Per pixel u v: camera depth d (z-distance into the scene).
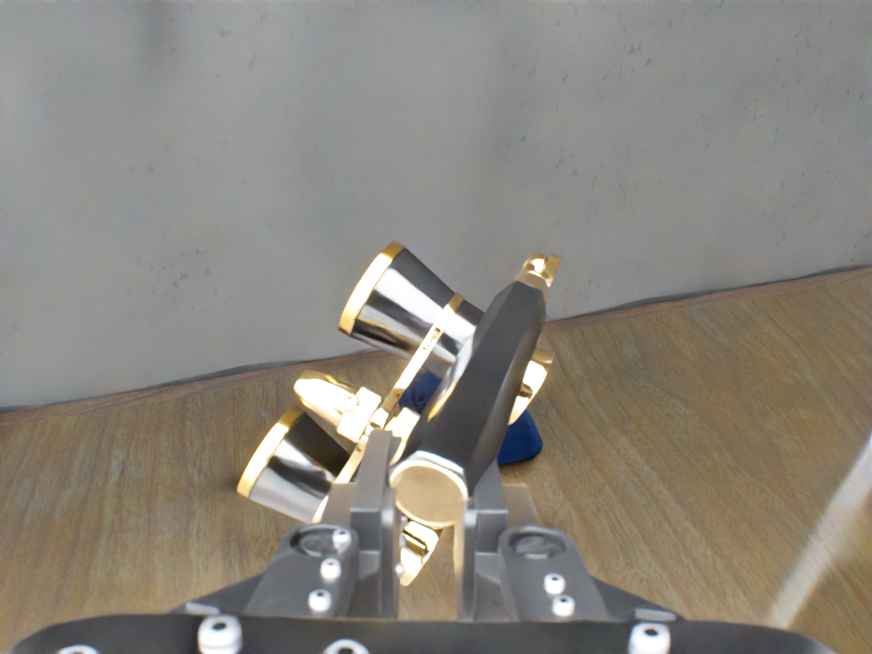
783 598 0.412
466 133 0.518
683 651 0.070
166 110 0.457
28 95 0.418
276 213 0.521
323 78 0.467
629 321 0.643
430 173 0.533
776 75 0.555
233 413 0.553
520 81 0.508
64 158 0.450
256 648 0.069
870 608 0.402
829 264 0.714
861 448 0.509
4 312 0.507
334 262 0.557
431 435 0.122
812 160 0.616
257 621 0.075
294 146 0.491
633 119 0.547
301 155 0.496
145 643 0.069
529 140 0.541
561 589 0.094
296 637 0.071
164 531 0.461
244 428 0.540
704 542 0.449
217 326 0.573
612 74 0.518
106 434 0.534
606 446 0.520
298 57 0.453
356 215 0.539
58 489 0.489
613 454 0.513
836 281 0.699
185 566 0.439
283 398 0.567
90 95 0.433
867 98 0.589
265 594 0.091
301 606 0.089
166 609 0.413
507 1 0.467
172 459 0.514
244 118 0.473
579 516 0.469
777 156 0.605
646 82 0.530
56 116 0.432
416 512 0.123
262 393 0.572
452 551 0.449
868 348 0.606
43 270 0.494
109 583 0.427
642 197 0.599
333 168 0.509
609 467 0.503
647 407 0.552
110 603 0.415
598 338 0.624
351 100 0.483
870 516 0.458
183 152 0.478
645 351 0.608
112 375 0.565
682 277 0.670
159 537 0.457
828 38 0.542
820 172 0.626
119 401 0.569
